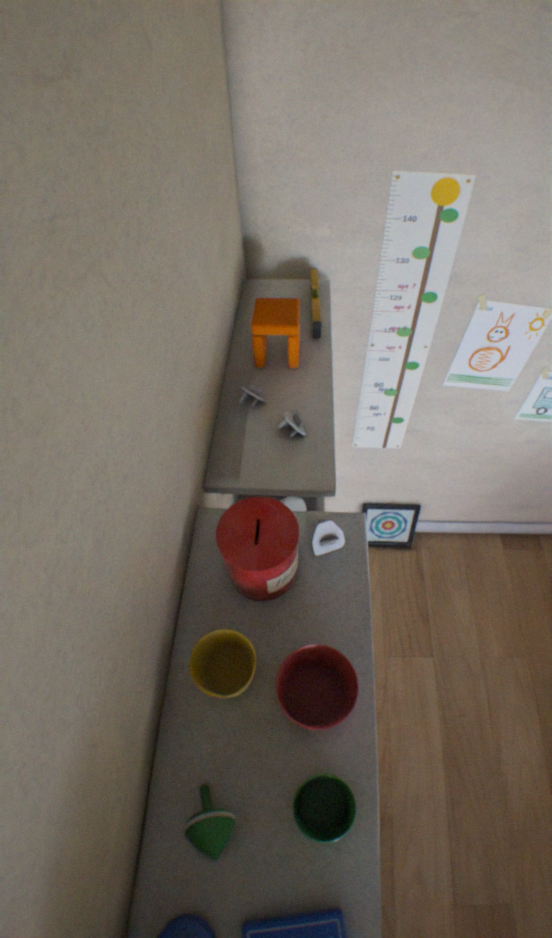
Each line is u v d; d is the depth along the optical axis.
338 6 0.624
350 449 1.568
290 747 0.449
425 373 1.264
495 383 1.274
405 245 0.961
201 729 0.461
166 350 0.474
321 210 0.911
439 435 1.479
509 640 1.698
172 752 0.448
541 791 1.370
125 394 0.369
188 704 0.477
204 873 0.380
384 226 0.930
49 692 0.256
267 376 0.808
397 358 1.225
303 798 0.417
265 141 0.806
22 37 0.196
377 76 0.704
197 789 0.426
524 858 1.254
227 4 0.629
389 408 1.388
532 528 1.938
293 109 0.757
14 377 0.222
